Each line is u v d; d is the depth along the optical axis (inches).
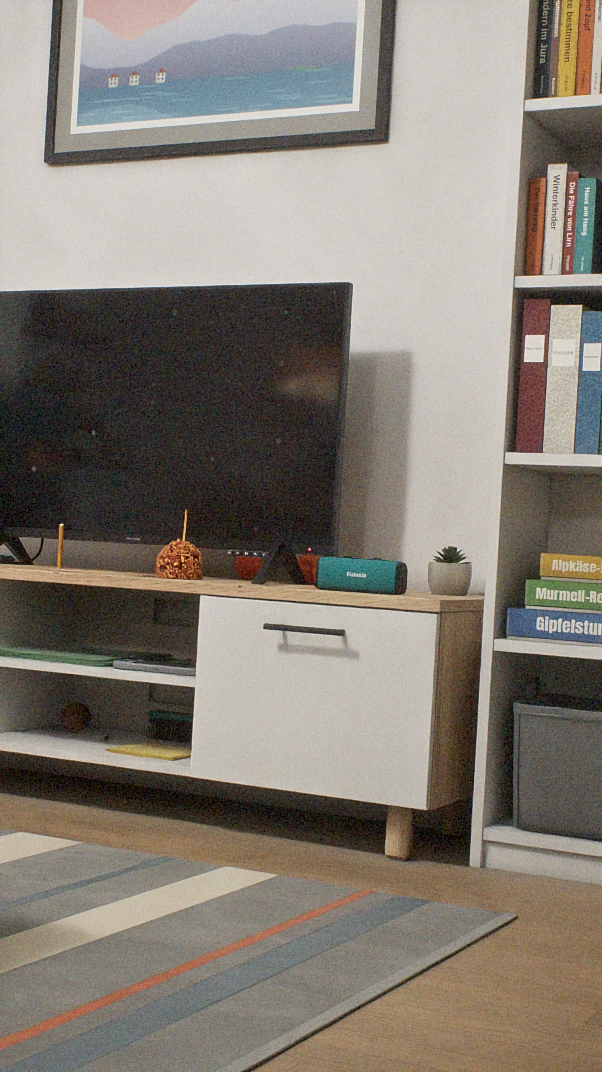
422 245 132.50
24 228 151.47
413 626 114.21
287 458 127.91
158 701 143.38
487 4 130.33
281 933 92.57
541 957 91.21
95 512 136.34
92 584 126.96
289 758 118.57
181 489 132.43
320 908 99.35
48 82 149.39
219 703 121.44
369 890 105.29
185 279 143.07
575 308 114.44
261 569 125.79
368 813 133.08
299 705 118.28
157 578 125.30
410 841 117.10
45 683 142.94
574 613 113.64
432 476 131.62
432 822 130.42
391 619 115.01
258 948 88.90
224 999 78.78
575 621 113.59
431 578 124.74
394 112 133.96
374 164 134.70
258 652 119.98
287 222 138.42
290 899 101.41
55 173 149.94
